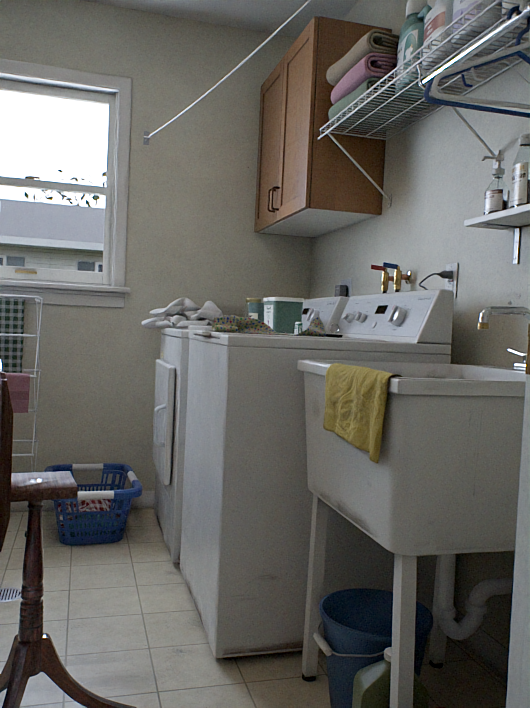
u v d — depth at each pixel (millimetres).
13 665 1422
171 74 3250
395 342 1913
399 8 2601
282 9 3115
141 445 3308
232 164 3355
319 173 2603
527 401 775
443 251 2216
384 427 1271
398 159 2562
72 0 3109
